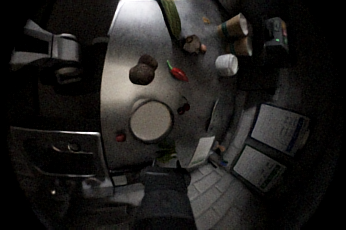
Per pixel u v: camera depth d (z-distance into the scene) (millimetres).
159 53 197
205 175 453
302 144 153
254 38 344
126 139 221
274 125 283
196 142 397
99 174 220
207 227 170
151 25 160
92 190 200
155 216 61
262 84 353
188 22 200
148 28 160
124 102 193
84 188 188
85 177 191
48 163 125
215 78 334
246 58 405
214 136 472
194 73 272
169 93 249
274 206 161
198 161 473
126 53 160
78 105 666
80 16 357
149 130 155
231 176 441
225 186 367
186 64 247
